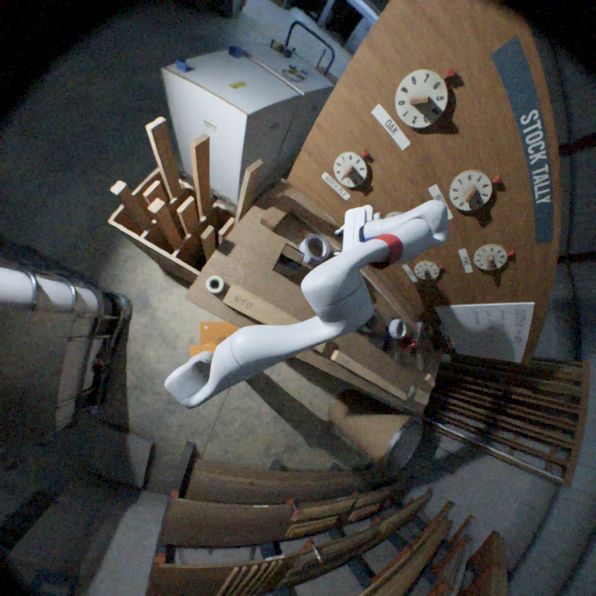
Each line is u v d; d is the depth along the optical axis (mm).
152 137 214
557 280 1724
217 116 390
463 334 874
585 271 1197
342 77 149
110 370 772
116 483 688
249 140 547
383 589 549
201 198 483
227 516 773
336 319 220
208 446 1201
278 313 535
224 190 906
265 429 1469
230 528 781
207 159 337
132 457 802
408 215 277
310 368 1657
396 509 2168
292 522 1053
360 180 399
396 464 1137
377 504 1732
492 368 2030
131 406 869
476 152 181
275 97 414
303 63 408
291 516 1041
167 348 1015
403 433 1101
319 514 1149
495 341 726
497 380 1732
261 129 537
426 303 841
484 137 145
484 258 401
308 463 1766
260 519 900
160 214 338
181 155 626
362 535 931
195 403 302
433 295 749
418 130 206
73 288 361
